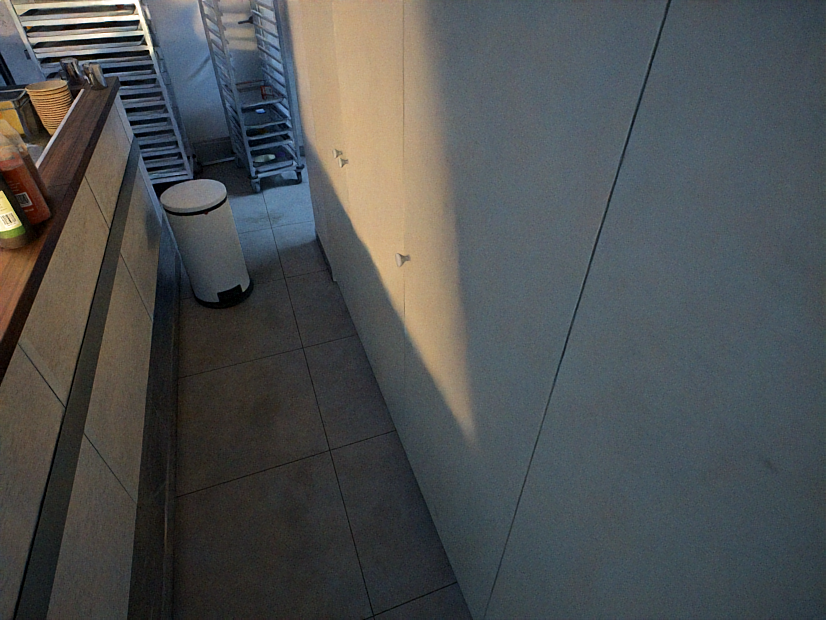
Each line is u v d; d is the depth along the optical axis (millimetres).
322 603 1459
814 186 295
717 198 358
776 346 340
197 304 2567
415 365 1335
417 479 1657
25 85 2083
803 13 281
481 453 975
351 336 2371
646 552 532
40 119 2125
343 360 2245
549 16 491
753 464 378
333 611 1442
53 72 2967
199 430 1944
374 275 1600
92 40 3001
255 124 3265
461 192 791
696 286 392
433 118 836
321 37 1589
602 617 655
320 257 2912
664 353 442
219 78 3468
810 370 321
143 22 2795
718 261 368
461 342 945
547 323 624
